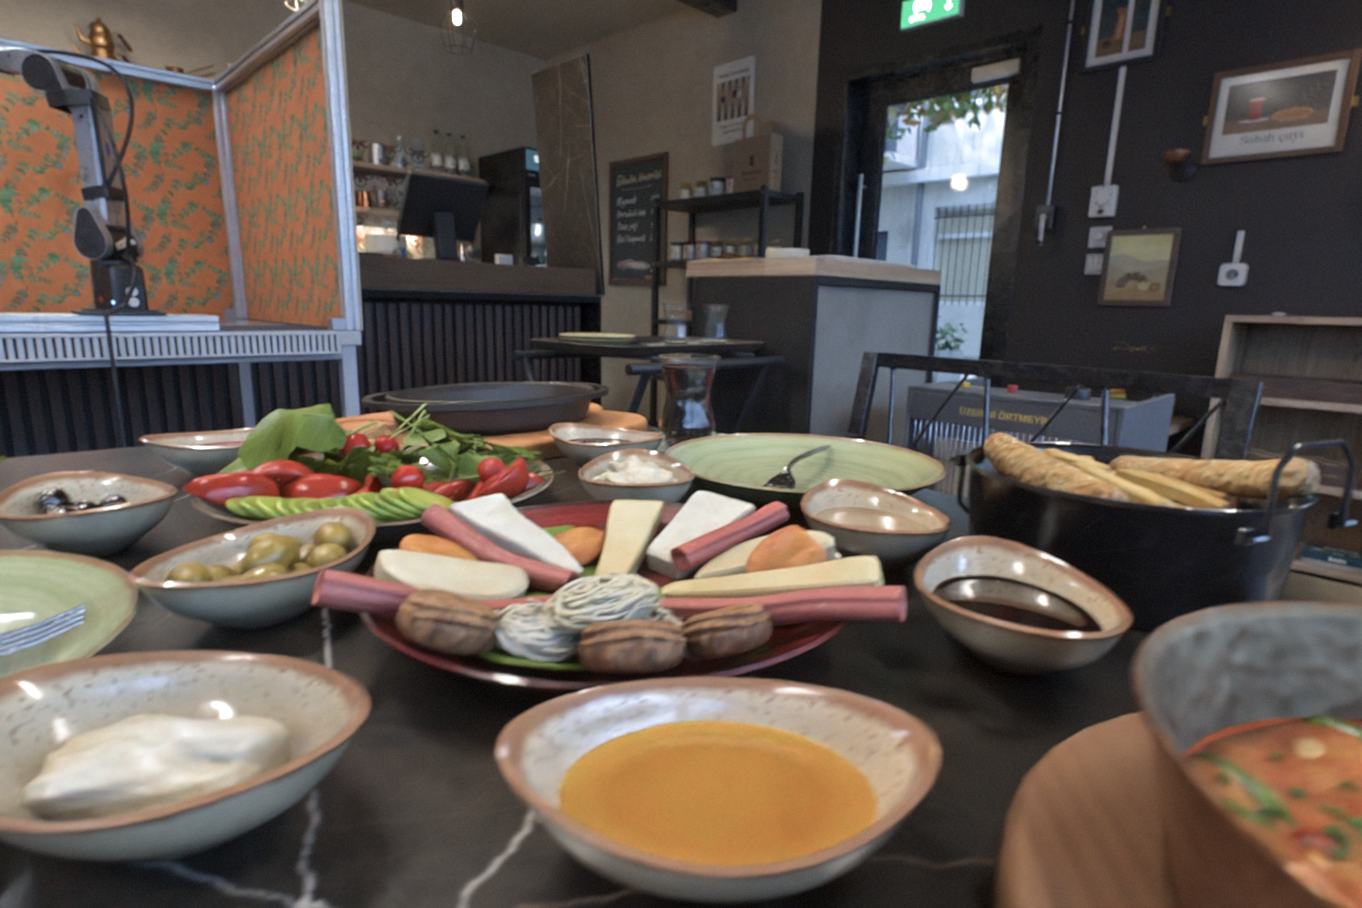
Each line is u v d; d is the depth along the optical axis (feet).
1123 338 9.933
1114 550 1.132
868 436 6.170
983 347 11.815
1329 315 8.415
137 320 4.427
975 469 1.336
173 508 1.682
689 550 1.216
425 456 1.676
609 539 1.305
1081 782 0.674
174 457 1.866
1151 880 0.559
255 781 0.575
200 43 13.254
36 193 6.245
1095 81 9.780
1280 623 0.707
